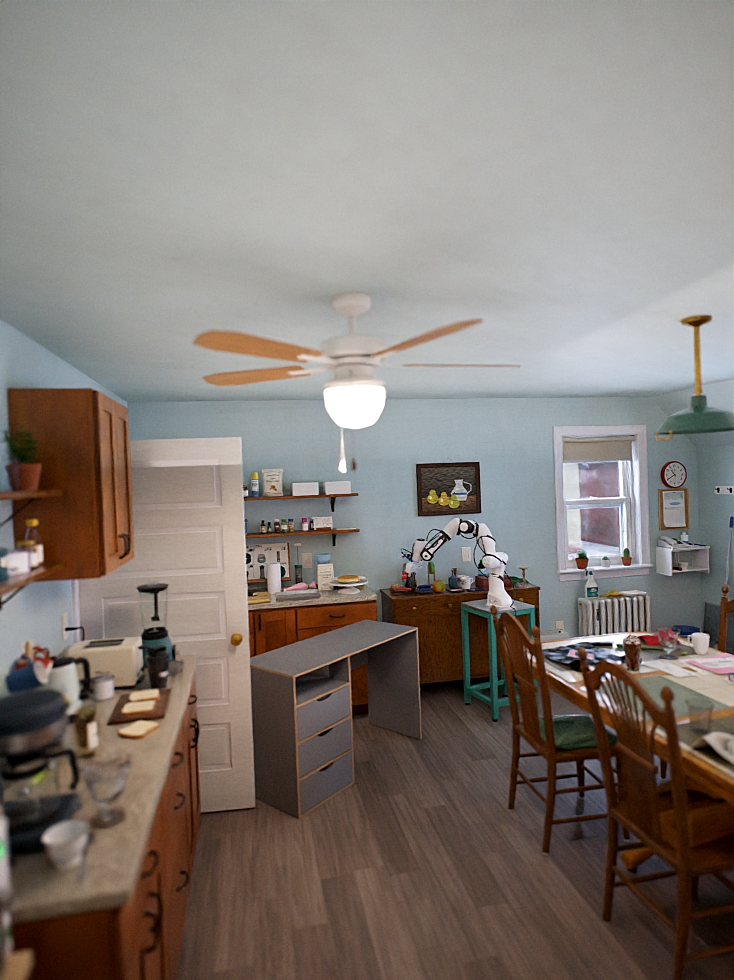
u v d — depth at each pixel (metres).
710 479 5.472
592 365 3.745
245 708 3.203
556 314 2.490
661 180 1.358
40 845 1.407
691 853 2.025
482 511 5.196
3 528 2.212
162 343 2.745
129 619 3.134
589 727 3.023
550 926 2.314
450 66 0.953
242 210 1.431
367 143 1.164
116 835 1.473
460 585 4.924
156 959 1.709
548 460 5.317
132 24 0.842
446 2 0.823
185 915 2.445
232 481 3.182
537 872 2.628
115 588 3.120
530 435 5.280
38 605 2.539
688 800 2.346
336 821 3.076
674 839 2.058
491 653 4.222
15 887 1.294
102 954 1.263
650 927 2.290
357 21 0.852
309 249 1.689
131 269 1.793
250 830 3.025
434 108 1.060
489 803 3.191
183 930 2.363
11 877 1.328
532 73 0.977
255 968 2.166
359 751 3.854
